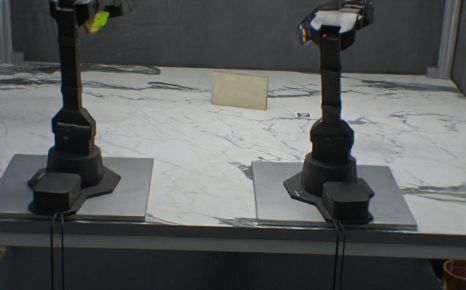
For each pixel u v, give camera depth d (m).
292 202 2.192
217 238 2.112
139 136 2.620
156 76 3.189
